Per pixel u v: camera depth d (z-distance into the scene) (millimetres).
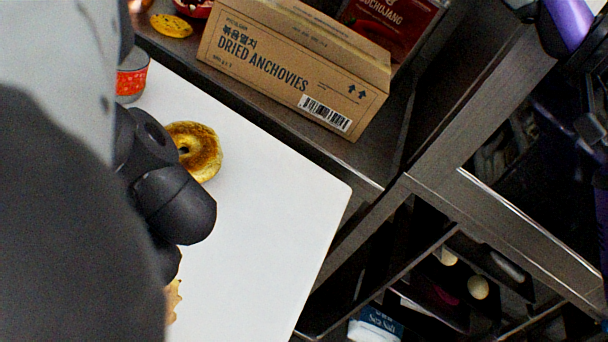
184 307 329
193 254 373
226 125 546
